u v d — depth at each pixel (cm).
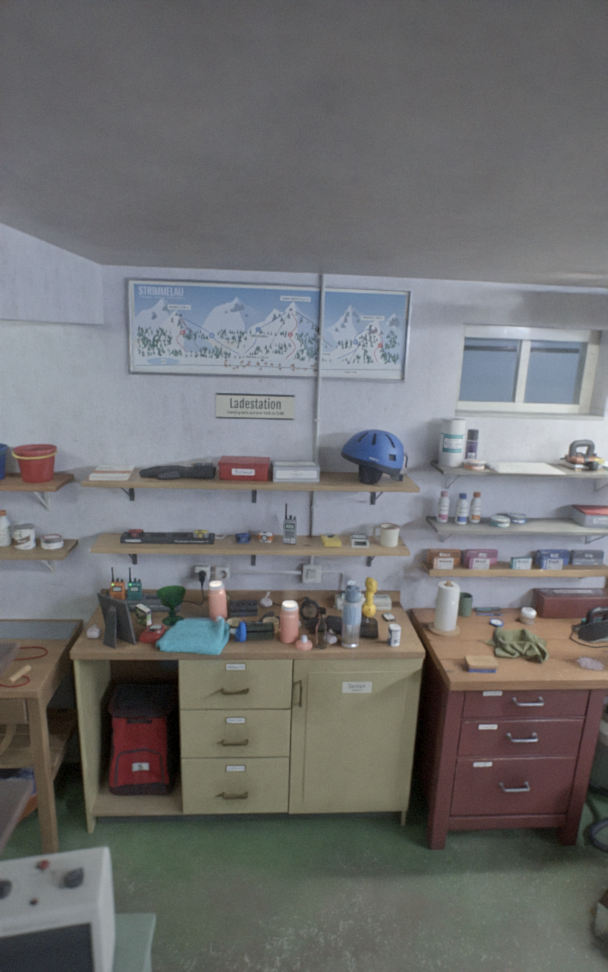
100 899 103.6
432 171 86.8
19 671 222.5
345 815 263.5
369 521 269.0
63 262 189.1
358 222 128.0
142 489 257.7
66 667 253.5
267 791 248.8
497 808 245.9
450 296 245.5
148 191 105.7
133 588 257.4
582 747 240.3
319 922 216.3
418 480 265.5
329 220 127.0
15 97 64.0
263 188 100.8
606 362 262.7
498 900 227.6
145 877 231.4
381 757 248.0
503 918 220.5
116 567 266.2
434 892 229.8
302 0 43.6
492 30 46.8
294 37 49.0
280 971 199.1
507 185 92.8
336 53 51.5
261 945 207.3
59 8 45.9
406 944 209.6
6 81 59.9
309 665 234.3
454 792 242.1
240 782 246.6
